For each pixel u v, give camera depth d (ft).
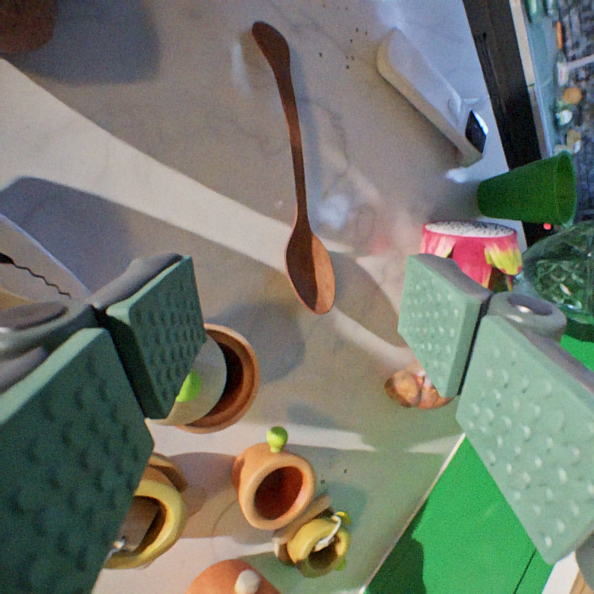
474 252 0.833
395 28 0.702
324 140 0.699
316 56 0.631
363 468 1.019
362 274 0.872
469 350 0.222
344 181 0.766
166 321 0.182
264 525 0.631
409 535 1.231
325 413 0.870
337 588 1.038
